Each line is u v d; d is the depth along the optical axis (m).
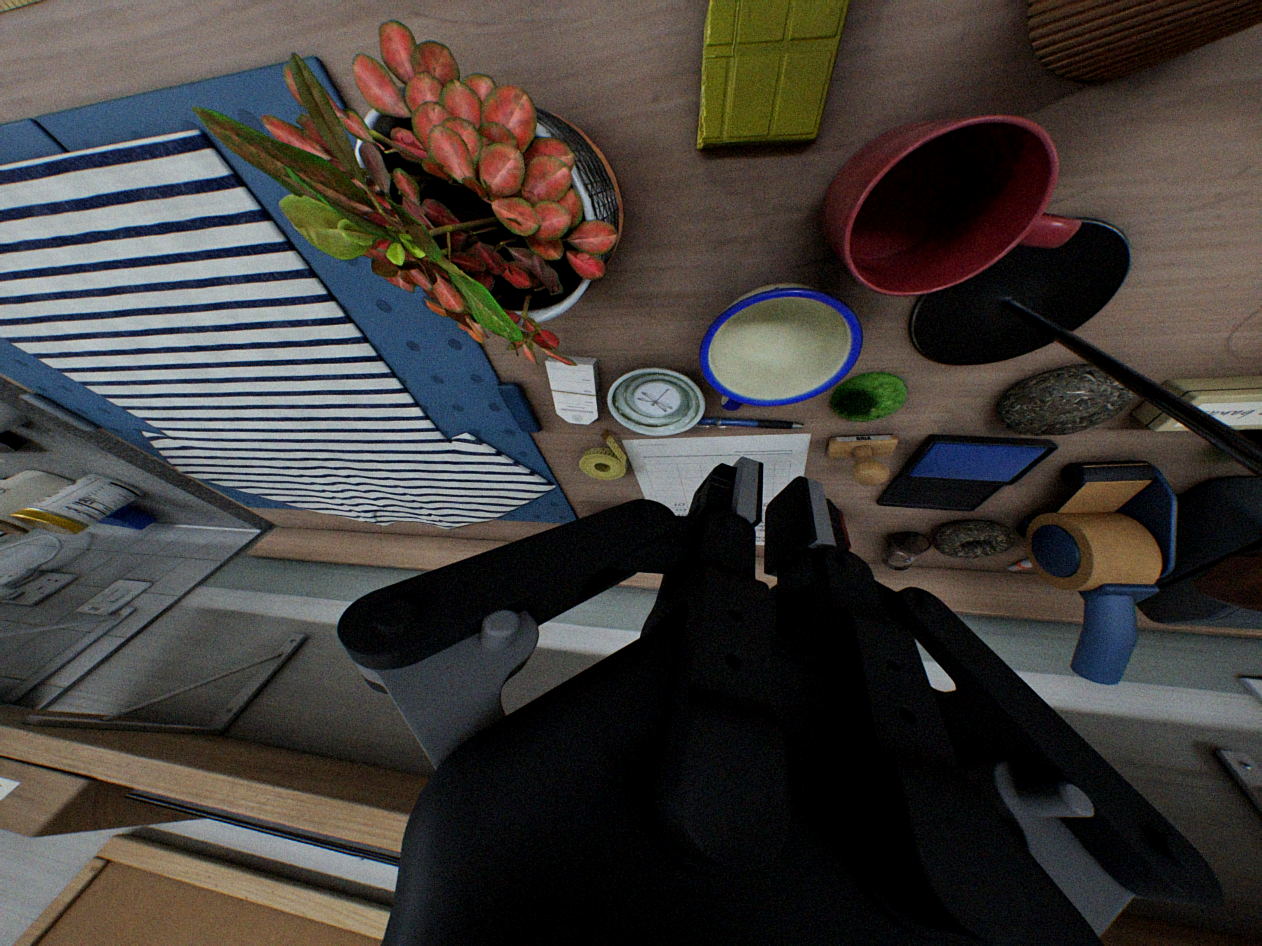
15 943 0.409
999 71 0.197
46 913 0.424
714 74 0.201
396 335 0.382
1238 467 0.383
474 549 0.767
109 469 0.728
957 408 0.370
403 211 0.128
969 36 0.189
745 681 0.053
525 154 0.170
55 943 0.410
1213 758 0.435
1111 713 0.476
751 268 0.290
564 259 0.226
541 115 0.188
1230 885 0.365
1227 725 0.456
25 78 0.253
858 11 0.187
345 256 0.168
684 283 0.306
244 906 0.416
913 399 0.368
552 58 0.214
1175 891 0.053
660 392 0.392
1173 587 0.431
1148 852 0.055
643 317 0.335
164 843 0.474
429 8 0.205
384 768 0.499
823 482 0.490
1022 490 0.453
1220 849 0.383
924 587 0.607
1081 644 0.420
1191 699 0.478
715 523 0.087
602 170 0.224
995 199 0.205
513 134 0.160
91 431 0.652
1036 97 0.202
